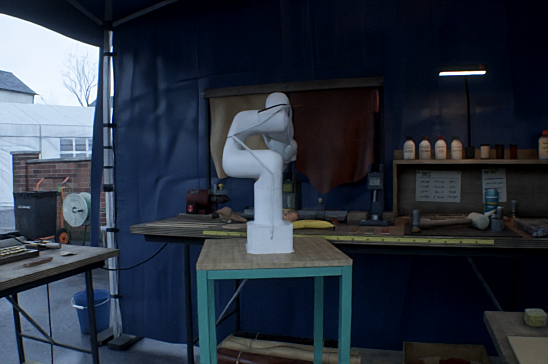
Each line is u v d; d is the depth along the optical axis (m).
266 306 2.291
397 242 1.365
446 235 1.325
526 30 1.769
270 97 1.390
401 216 1.893
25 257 1.467
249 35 2.234
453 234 1.332
